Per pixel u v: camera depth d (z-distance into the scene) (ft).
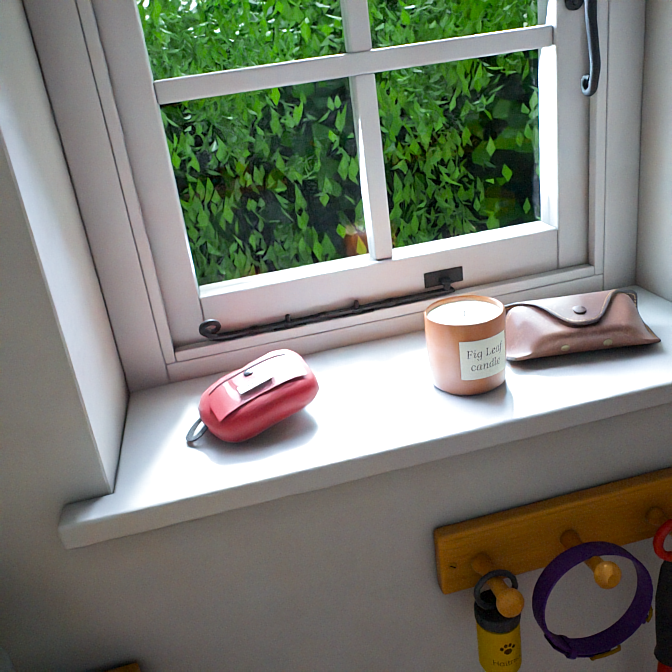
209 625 2.075
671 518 2.111
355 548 2.097
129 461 1.981
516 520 2.122
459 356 2.012
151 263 2.286
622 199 2.592
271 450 1.936
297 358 2.130
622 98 2.453
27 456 1.763
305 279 2.486
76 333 1.813
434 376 2.118
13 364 1.674
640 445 2.208
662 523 2.164
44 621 1.943
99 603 1.962
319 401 2.167
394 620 2.233
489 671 2.087
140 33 2.100
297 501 1.992
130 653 2.046
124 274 2.278
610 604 2.432
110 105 2.093
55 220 1.830
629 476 2.243
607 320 2.177
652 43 2.366
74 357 1.739
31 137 1.748
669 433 2.218
